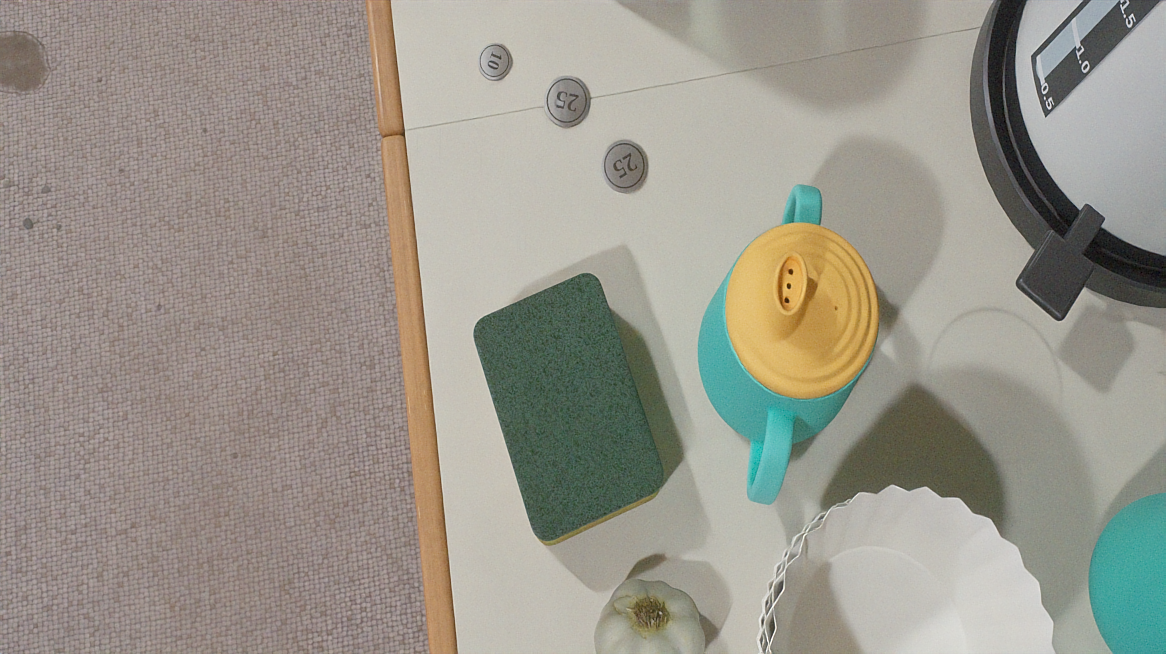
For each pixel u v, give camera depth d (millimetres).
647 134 553
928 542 454
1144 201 477
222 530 1404
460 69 561
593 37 564
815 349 425
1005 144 530
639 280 537
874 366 527
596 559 508
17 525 1407
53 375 1448
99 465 1423
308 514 1408
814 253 434
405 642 1374
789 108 556
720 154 550
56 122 1523
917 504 434
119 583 1391
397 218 544
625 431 488
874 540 466
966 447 519
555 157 551
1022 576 419
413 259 540
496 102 557
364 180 1504
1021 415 522
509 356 496
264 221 1492
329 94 1531
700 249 540
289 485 1416
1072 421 521
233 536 1403
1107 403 523
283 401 1439
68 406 1439
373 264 1479
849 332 428
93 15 1557
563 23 566
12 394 1443
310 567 1394
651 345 530
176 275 1476
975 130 547
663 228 542
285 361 1451
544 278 537
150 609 1384
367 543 1400
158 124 1522
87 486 1417
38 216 1494
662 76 560
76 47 1547
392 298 1468
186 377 1447
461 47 563
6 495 1415
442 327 532
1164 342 529
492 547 510
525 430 489
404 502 1411
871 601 469
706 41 564
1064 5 479
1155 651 447
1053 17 488
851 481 515
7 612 1384
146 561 1397
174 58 1543
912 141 551
